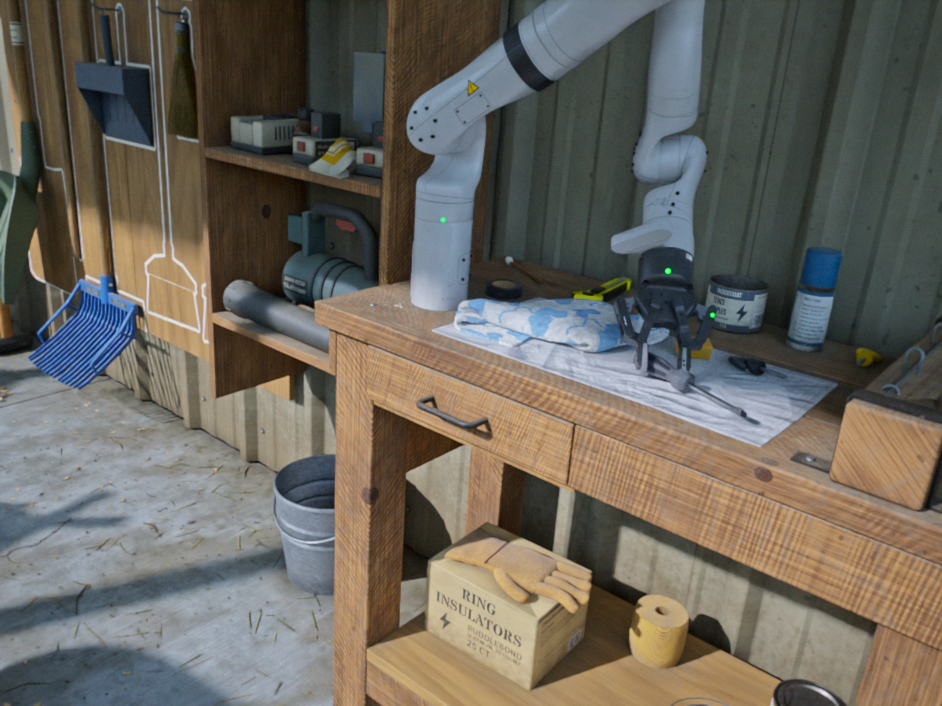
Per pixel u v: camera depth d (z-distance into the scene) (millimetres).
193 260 2420
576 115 1554
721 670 1497
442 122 1197
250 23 1809
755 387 1096
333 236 2079
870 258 1278
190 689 1668
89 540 2117
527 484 1840
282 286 1920
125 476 2423
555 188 1615
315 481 2111
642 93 1458
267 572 2041
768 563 917
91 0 2455
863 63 1197
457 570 1477
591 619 1608
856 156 1248
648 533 1660
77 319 2860
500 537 1584
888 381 896
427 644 1512
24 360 3174
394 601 1519
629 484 1013
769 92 1318
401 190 1493
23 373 3061
